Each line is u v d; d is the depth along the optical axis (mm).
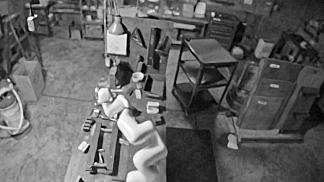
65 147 2378
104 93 1060
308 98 2590
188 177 2291
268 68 2402
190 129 2899
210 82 2750
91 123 1691
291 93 2614
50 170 2092
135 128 910
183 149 2612
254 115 2779
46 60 3792
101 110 1835
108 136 1620
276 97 2627
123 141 1563
